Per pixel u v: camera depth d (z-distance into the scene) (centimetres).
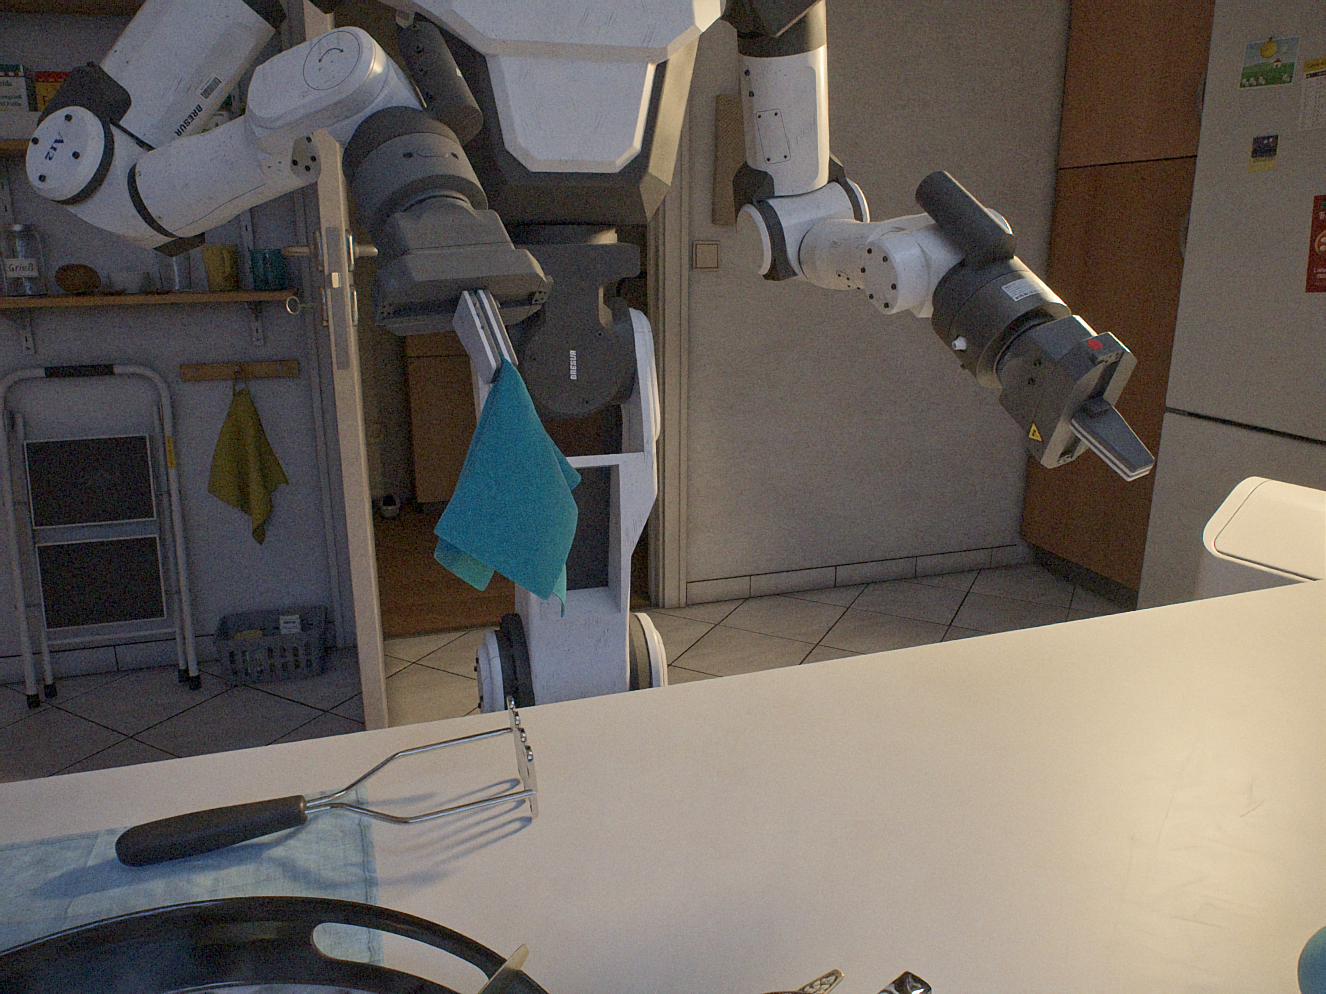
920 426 298.3
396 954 50.1
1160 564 249.8
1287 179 205.2
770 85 92.8
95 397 225.1
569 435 389.1
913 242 77.2
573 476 66.6
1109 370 66.8
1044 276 298.5
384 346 387.6
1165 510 246.8
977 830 60.9
